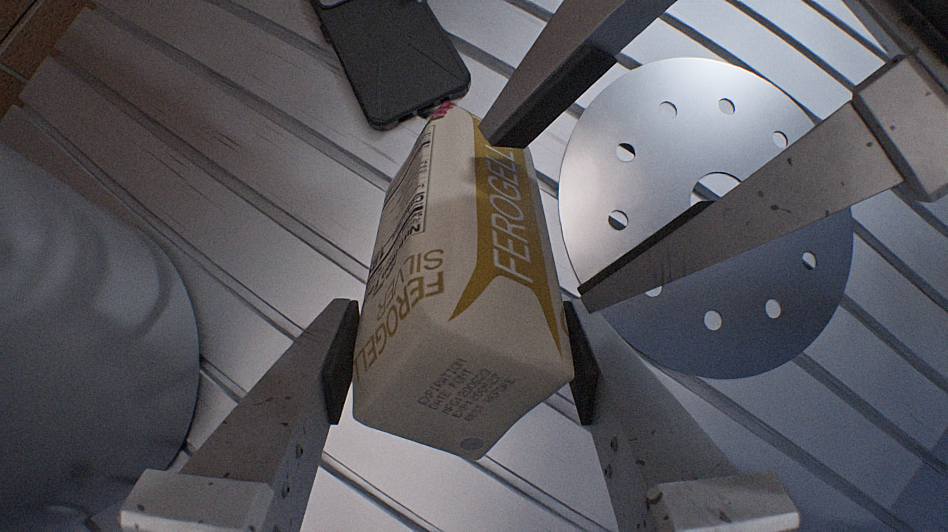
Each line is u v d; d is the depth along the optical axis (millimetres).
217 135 380
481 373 105
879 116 66
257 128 379
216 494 66
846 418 334
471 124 157
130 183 378
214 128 381
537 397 111
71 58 400
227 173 388
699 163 363
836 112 72
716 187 362
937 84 60
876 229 353
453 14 387
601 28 100
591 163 365
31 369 168
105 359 227
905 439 337
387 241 141
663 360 345
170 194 375
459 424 116
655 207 359
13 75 479
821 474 340
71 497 208
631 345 360
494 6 387
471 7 388
